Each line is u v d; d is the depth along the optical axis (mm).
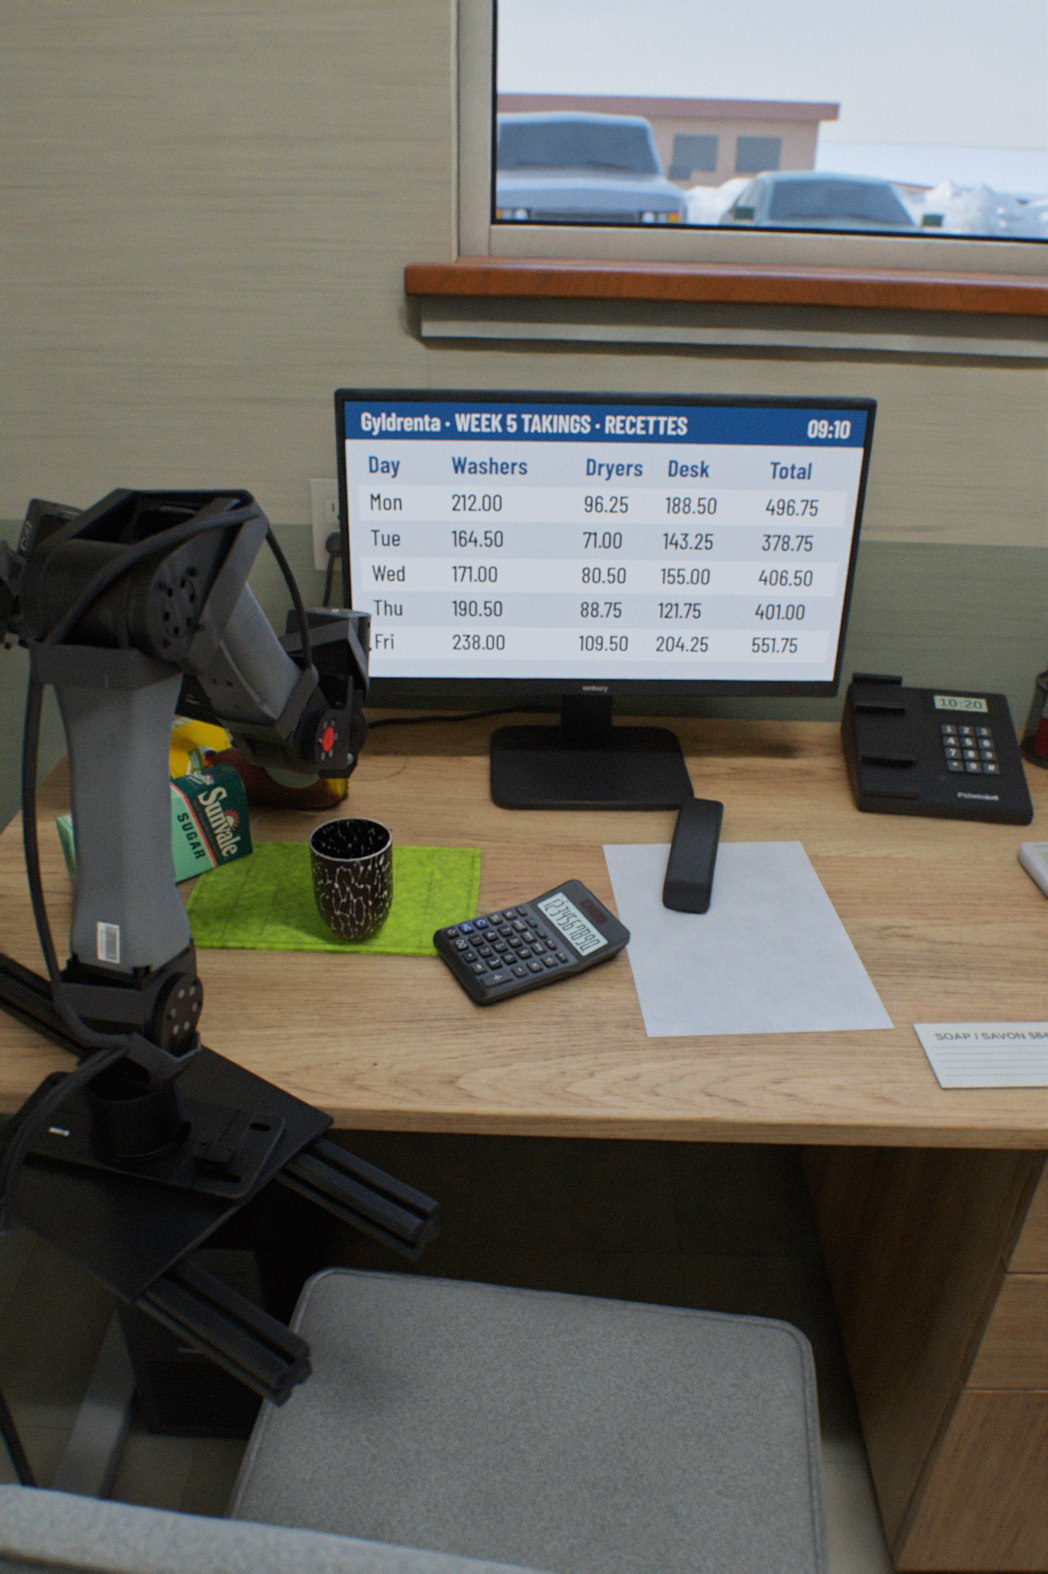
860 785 1298
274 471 1412
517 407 1148
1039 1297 1012
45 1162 786
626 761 1361
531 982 1004
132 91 1213
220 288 1310
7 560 1010
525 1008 996
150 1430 1383
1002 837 1252
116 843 700
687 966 1048
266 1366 667
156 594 643
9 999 958
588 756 1370
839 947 1076
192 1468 1364
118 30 1184
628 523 1201
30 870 700
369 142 1232
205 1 1170
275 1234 1300
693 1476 912
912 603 1470
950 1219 1133
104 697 666
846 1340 1480
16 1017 965
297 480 1417
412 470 1172
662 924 1103
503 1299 1051
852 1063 943
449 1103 897
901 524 1421
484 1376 979
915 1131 888
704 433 1163
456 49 1243
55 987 729
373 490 1180
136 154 1243
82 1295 1569
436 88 1205
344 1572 444
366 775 1345
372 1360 989
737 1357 1006
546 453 1168
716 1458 923
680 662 1267
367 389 1143
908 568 1448
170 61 1198
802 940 1085
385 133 1228
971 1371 1066
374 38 1184
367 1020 978
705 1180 1770
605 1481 913
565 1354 1001
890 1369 1296
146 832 703
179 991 748
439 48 1187
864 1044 963
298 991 1009
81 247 1291
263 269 1299
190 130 1230
